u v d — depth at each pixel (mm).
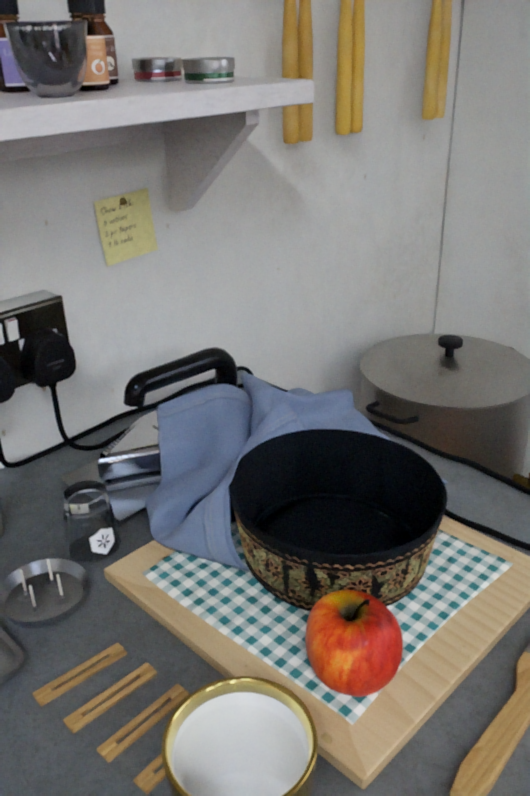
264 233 1030
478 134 1254
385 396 1061
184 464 781
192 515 641
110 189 827
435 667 548
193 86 672
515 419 1044
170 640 593
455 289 1394
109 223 836
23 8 697
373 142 1143
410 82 1163
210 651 566
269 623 590
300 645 567
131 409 941
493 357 1115
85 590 631
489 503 753
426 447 846
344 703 518
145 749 504
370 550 664
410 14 1112
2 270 764
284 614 598
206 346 1016
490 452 1048
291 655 558
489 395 1022
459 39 1223
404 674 543
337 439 716
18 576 653
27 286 790
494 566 646
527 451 1404
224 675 557
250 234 1010
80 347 864
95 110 565
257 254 1032
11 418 827
